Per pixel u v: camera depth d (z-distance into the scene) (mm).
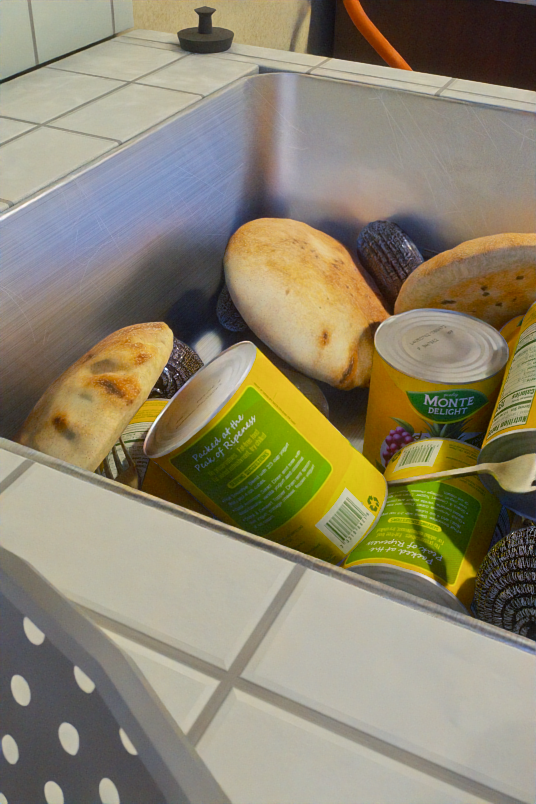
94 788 111
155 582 248
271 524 414
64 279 502
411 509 425
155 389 545
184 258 624
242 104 635
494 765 205
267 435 401
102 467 457
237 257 581
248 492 406
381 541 412
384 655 230
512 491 377
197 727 212
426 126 615
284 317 560
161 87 606
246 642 232
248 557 257
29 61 635
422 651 231
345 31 1103
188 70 639
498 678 224
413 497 433
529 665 228
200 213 626
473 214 635
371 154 646
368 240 626
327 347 568
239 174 664
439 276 550
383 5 1063
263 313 560
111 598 244
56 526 265
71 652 105
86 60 656
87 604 242
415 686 222
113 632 234
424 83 624
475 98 599
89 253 517
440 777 202
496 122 591
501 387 452
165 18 802
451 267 544
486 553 421
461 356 483
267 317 559
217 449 396
